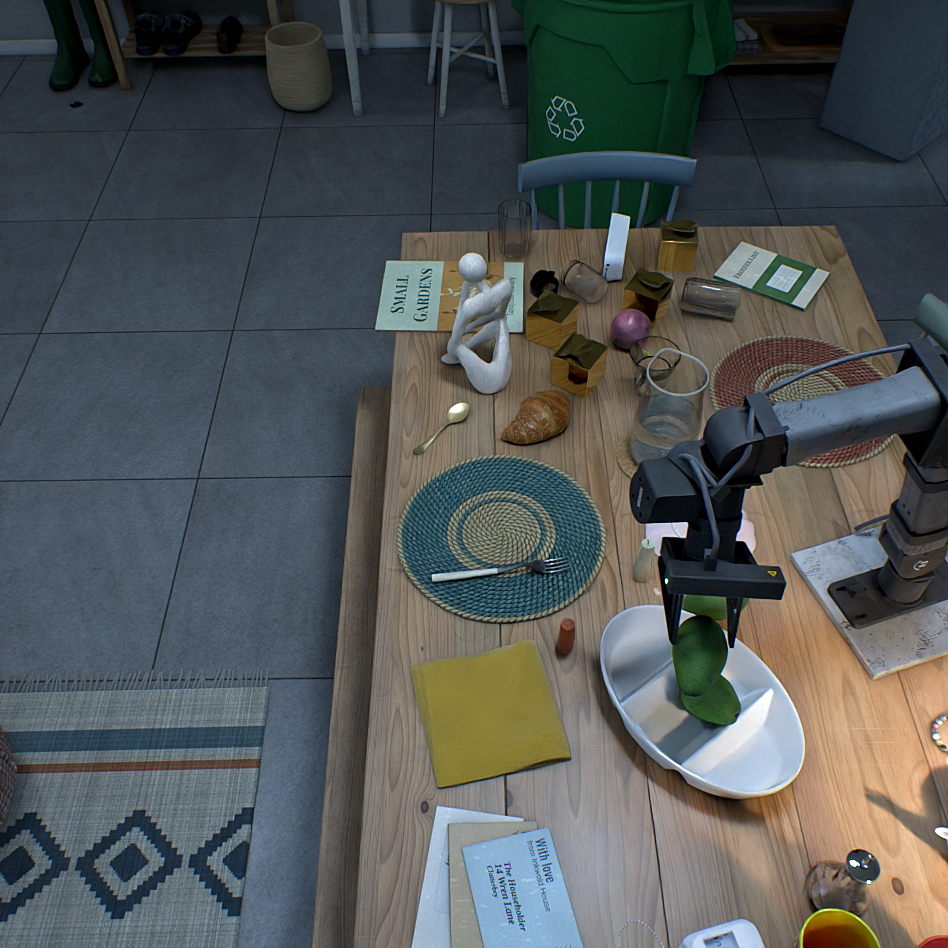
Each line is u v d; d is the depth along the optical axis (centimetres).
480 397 163.1
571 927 107.0
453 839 113.2
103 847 187.4
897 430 99.6
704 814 115.6
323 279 304.1
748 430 97.3
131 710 206.5
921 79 318.6
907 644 128.8
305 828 189.6
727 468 99.7
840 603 132.1
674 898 109.4
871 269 302.5
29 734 203.3
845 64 335.5
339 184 339.5
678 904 108.9
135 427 262.8
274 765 198.3
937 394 97.1
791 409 99.0
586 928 107.4
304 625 220.3
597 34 263.7
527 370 167.3
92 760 199.2
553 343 169.2
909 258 305.8
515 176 340.8
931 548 120.3
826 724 123.0
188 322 291.5
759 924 107.4
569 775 119.1
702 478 99.6
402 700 126.2
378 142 357.4
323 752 200.0
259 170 346.4
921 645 128.6
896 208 323.9
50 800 193.8
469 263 145.9
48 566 232.6
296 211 329.0
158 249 316.1
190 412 266.2
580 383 160.4
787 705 119.1
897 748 120.7
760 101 372.2
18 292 302.6
